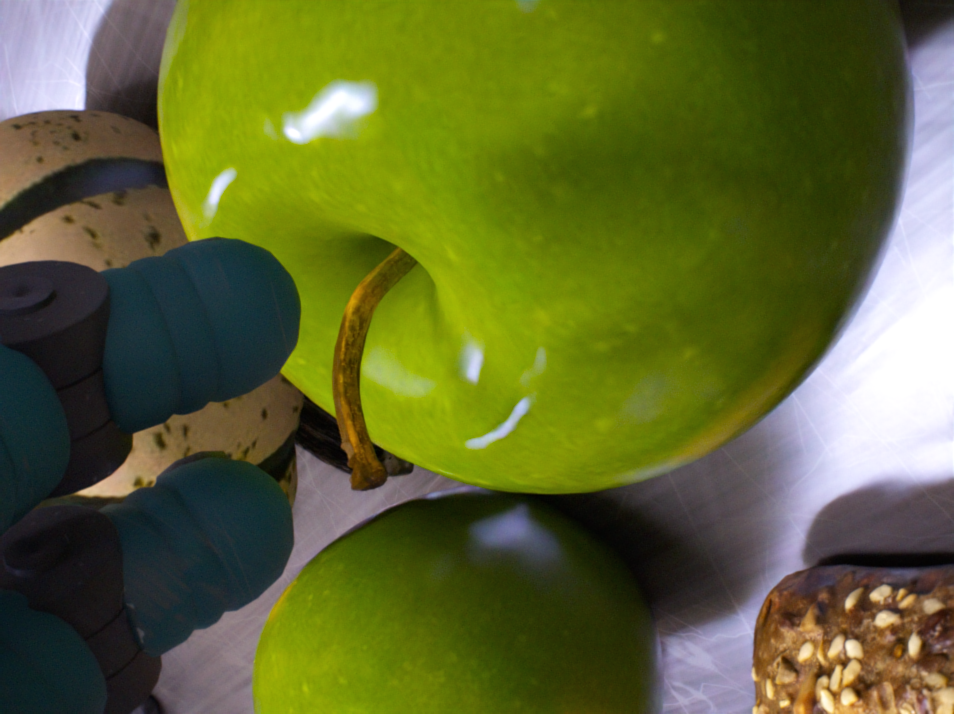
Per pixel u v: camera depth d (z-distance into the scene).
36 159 0.246
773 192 0.126
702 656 0.296
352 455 0.135
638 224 0.125
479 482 0.155
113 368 0.098
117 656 0.101
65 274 0.100
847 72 0.131
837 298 0.138
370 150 0.126
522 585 0.255
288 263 0.146
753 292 0.130
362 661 0.247
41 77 0.296
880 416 0.219
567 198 0.124
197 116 0.137
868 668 0.221
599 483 0.152
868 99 0.133
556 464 0.146
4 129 0.252
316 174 0.130
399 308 0.148
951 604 0.214
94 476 0.099
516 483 0.152
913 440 0.218
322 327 0.151
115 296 0.099
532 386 0.137
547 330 0.131
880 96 0.135
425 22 0.121
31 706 0.092
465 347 0.140
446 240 0.129
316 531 0.364
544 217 0.125
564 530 0.271
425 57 0.122
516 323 0.132
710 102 0.122
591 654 0.252
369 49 0.123
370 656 0.247
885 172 0.137
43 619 0.096
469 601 0.251
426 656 0.245
